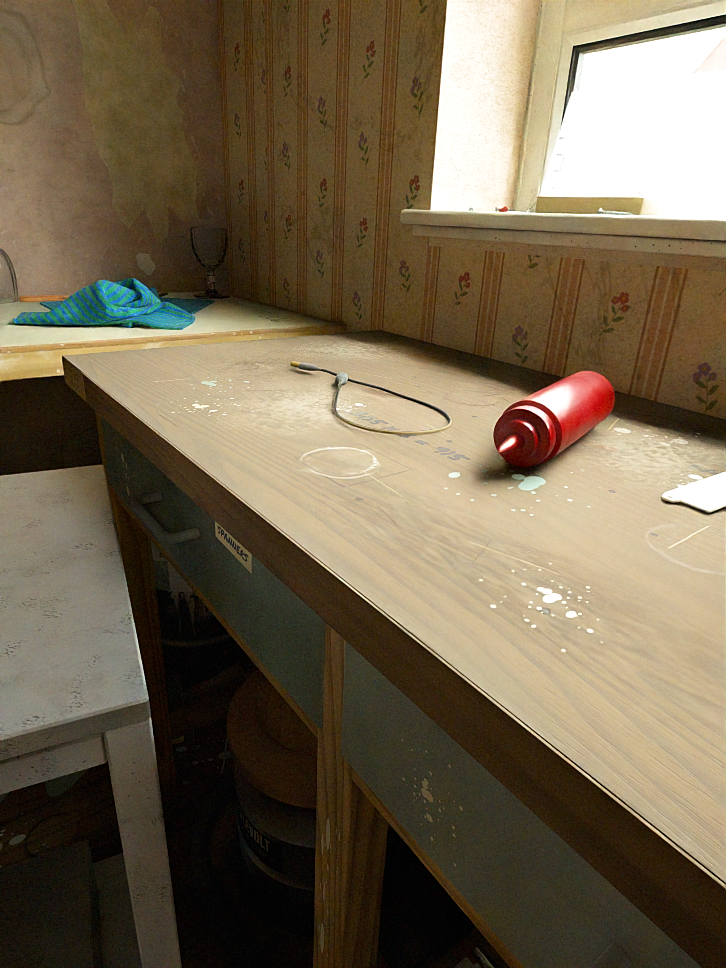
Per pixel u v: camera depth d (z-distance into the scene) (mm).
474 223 855
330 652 426
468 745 272
